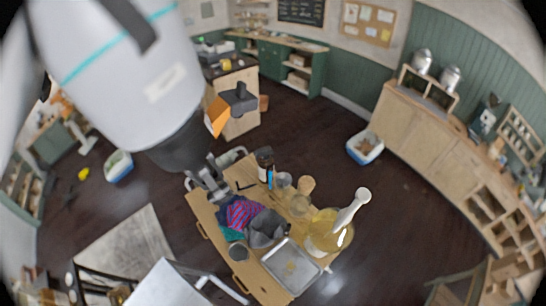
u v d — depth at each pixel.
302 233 0.695
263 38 2.824
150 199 1.677
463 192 1.275
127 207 1.580
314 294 1.132
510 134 0.679
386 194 1.727
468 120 1.204
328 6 1.923
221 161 0.919
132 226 1.435
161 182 1.833
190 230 1.489
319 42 2.474
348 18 1.831
